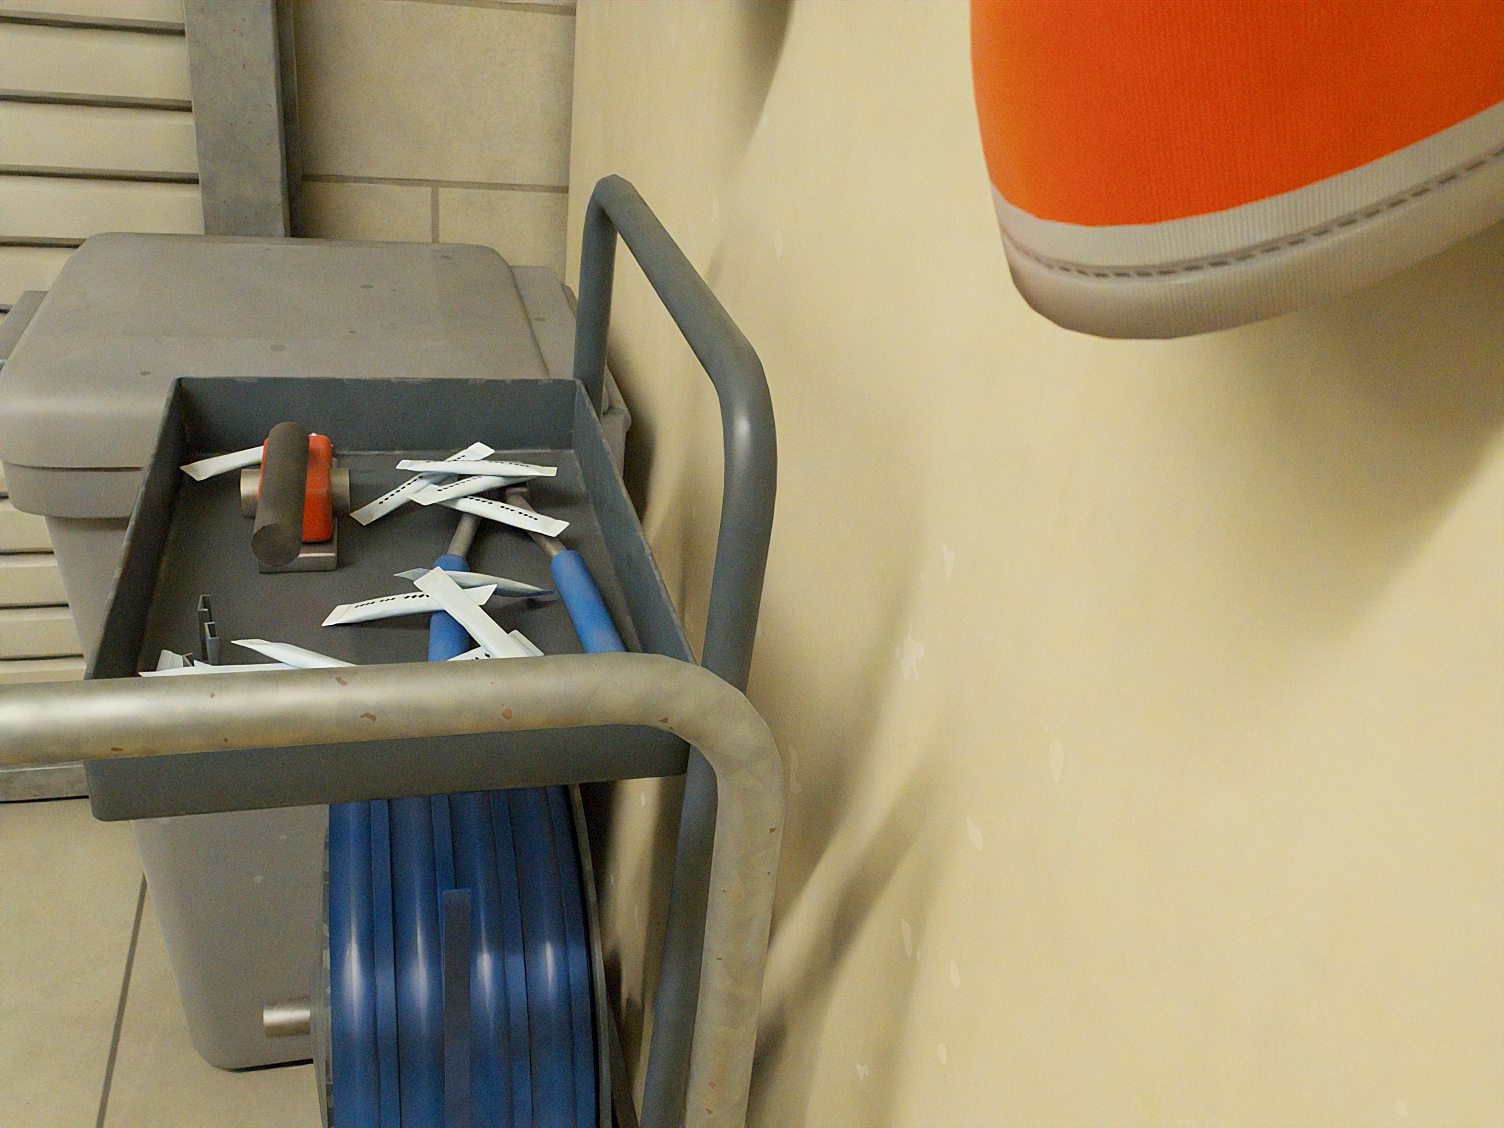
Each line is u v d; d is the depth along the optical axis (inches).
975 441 21.70
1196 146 8.94
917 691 24.38
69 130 53.53
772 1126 34.68
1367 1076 13.49
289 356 40.58
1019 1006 20.87
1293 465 14.25
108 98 53.44
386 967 29.99
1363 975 13.49
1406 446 12.69
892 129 24.61
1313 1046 14.26
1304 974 14.36
